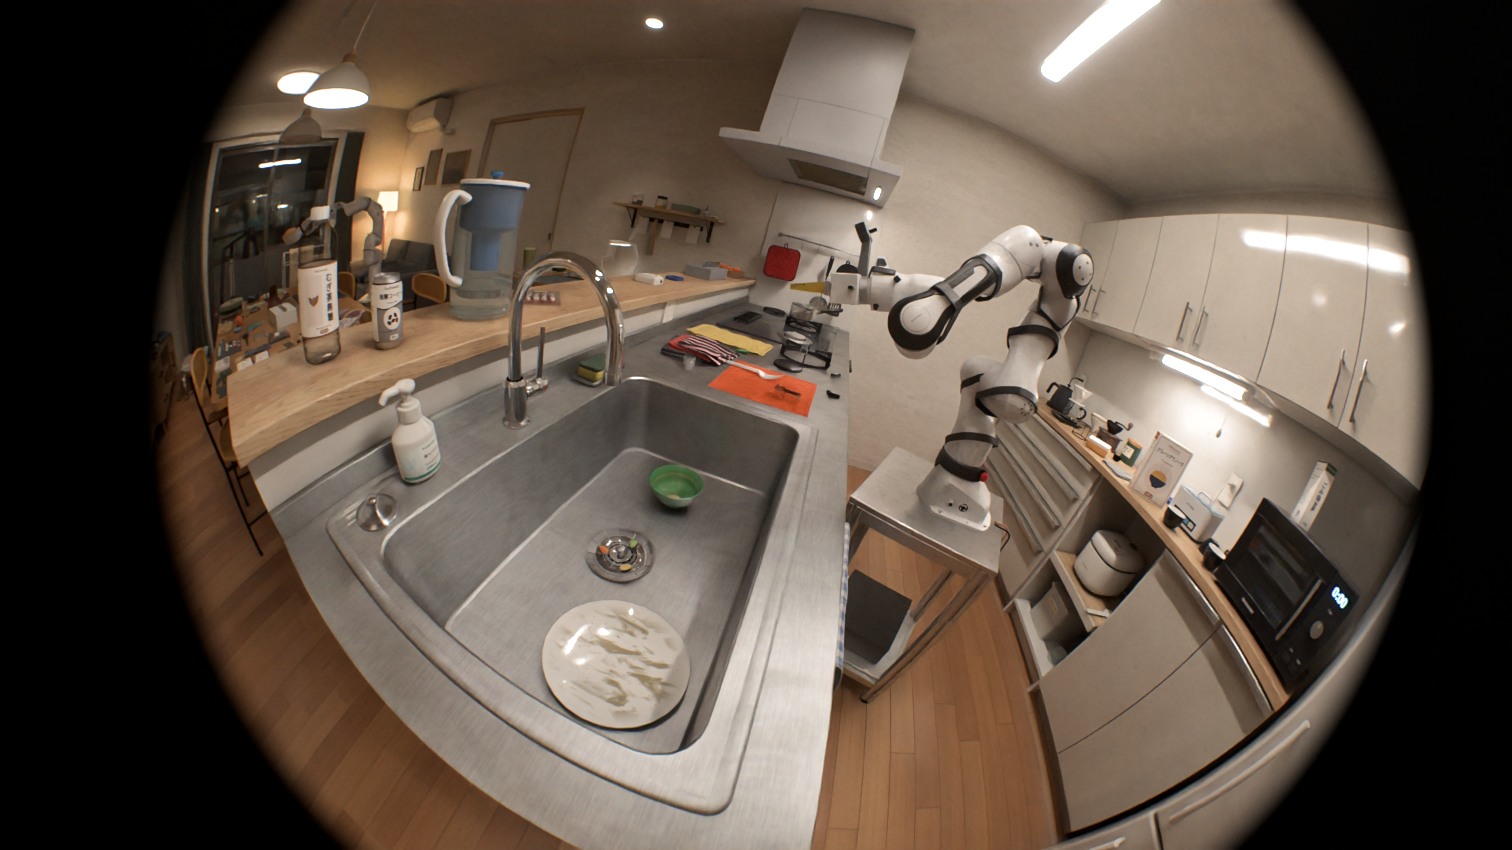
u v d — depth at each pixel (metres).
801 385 1.080
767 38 1.357
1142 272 1.150
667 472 0.773
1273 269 0.405
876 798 0.601
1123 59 0.545
